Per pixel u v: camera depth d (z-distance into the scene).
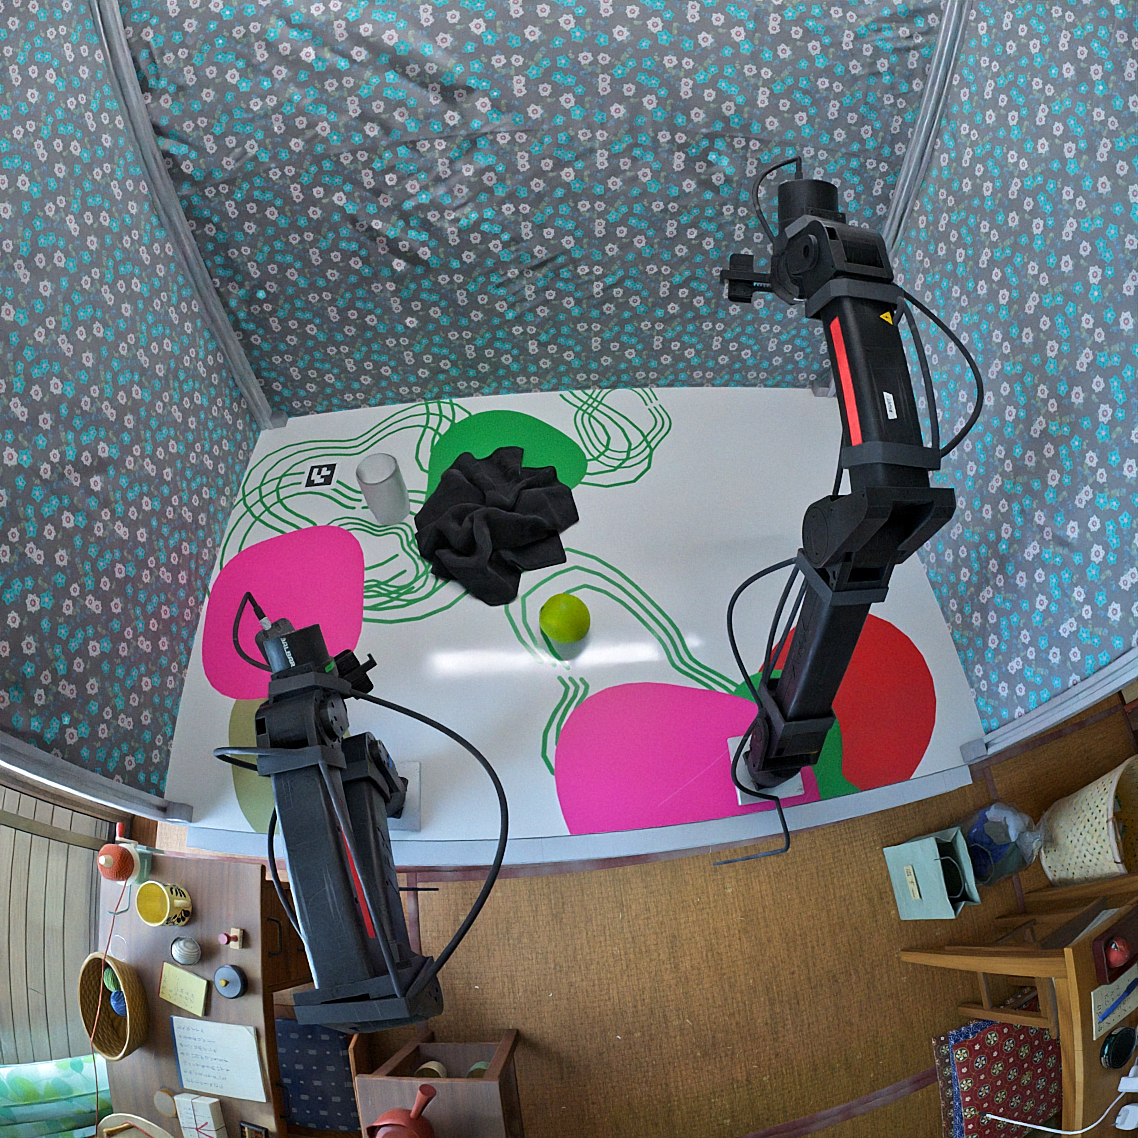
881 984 1.079
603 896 1.262
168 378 0.702
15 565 0.410
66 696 0.473
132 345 0.605
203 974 0.820
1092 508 0.476
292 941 1.034
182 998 0.772
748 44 0.529
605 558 0.855
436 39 0.509
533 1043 1.045
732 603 0.589
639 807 0.651
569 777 0.673
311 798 0.391
